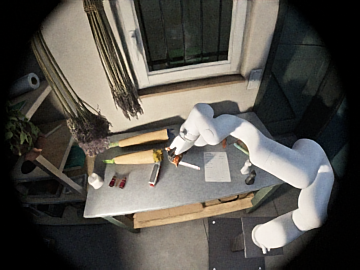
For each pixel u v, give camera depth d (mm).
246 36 877
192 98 1095
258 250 716
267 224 509
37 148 448
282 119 1842
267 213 1437
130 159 968
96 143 423
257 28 792
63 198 972
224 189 841
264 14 737
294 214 462
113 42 286
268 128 1901
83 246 1366
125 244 1376
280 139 2039
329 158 1594
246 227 805
